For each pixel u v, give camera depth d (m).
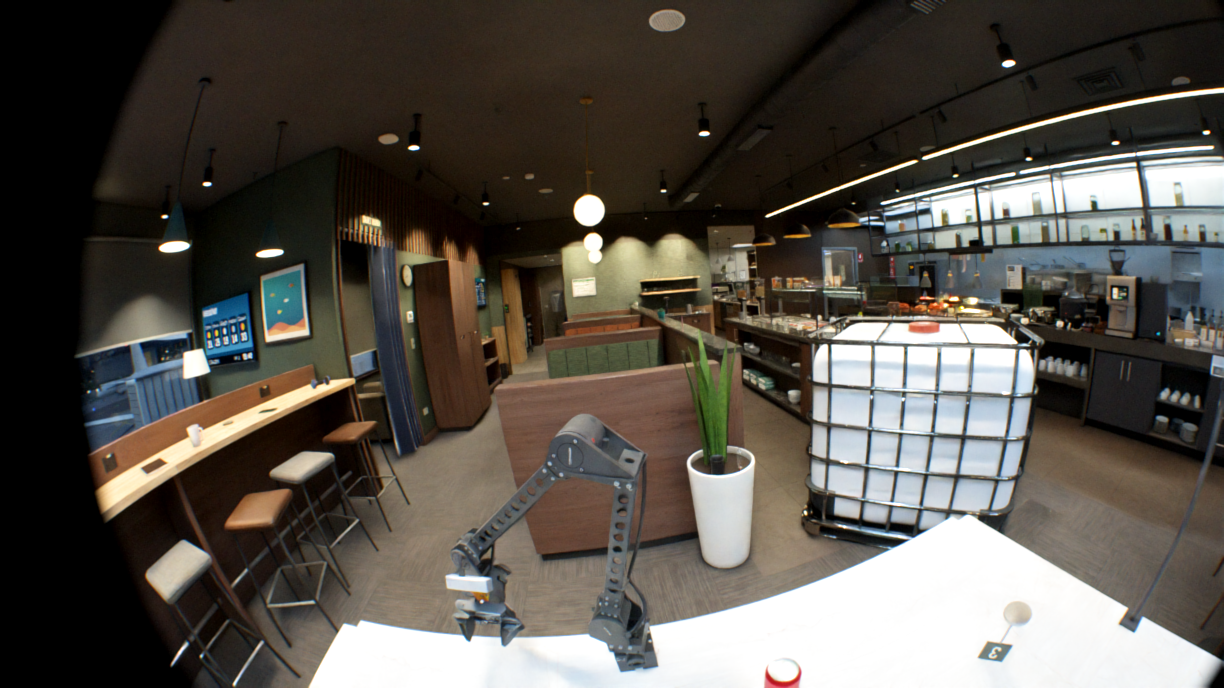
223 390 1.589
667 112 2.847
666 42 1.816
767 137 3.557
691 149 3.842
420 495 2.360
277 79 0.810
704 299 7.736
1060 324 2.606
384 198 2.763
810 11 1.500
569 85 2.175
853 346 1.766
